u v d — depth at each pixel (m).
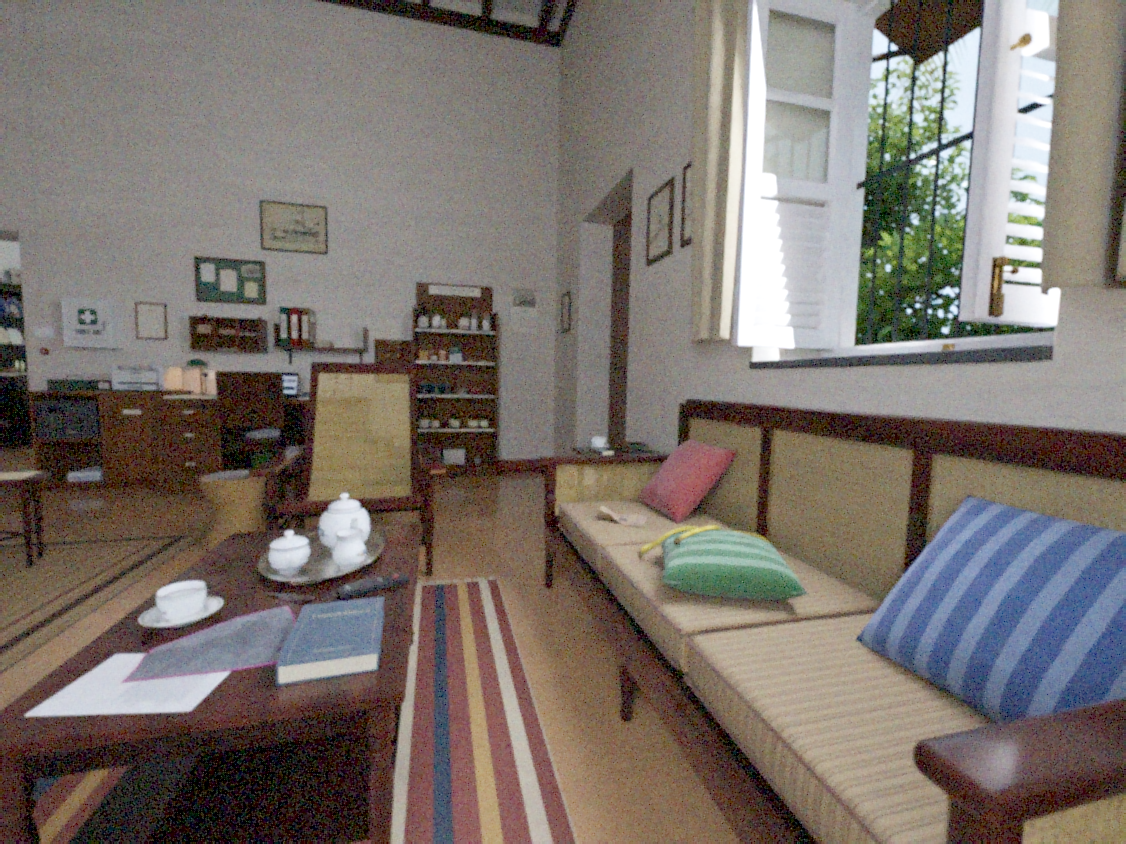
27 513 2.358
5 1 3.925
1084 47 0.848
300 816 0.908
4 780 0.705
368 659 0.872
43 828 1.025
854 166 1.954
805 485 1.696
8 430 6.180
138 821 0.891
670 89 2.670
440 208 4.878
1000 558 0.906
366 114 4.643
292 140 4.507
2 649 1.679
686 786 1.171
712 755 0.870
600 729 1.358
